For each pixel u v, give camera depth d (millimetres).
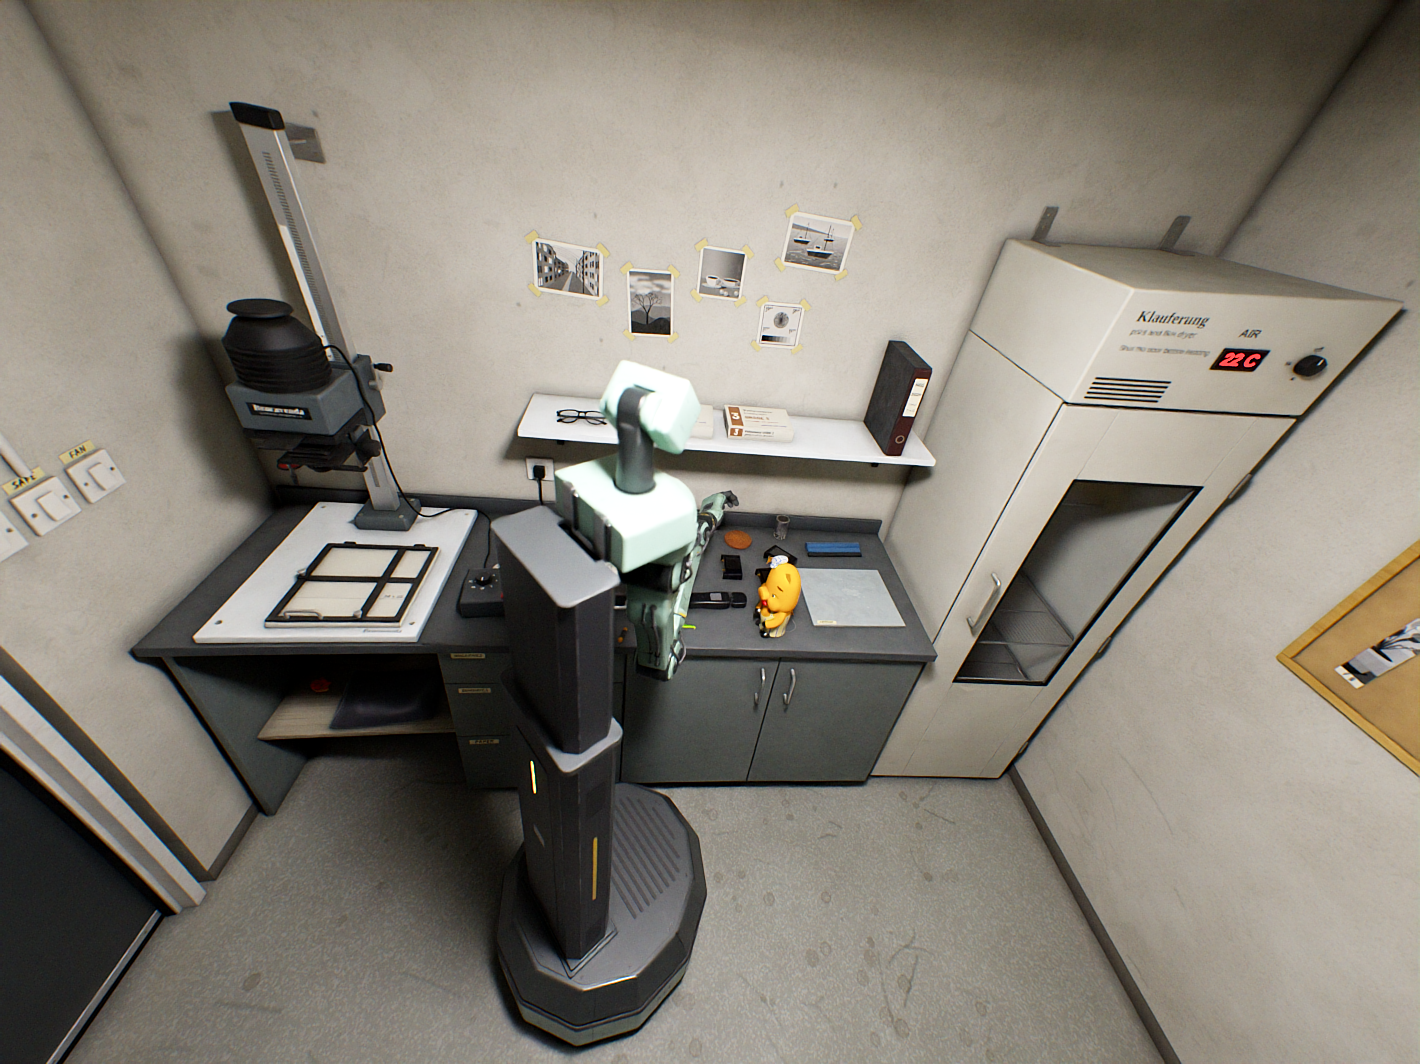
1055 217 1550
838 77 1335
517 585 870
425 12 1233
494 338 1616
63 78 1274
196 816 1681
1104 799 1910
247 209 1413
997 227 1550
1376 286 1335
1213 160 1515
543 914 1539
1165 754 1712
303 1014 1580
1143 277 1259
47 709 1297
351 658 2041
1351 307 1221
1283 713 1439
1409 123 1327
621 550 806
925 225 1529
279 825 1905
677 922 1574
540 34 1258
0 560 1162
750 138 1385
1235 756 1536
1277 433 1391
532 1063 1542
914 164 1446
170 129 1327
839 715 1874
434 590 1608
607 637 858
